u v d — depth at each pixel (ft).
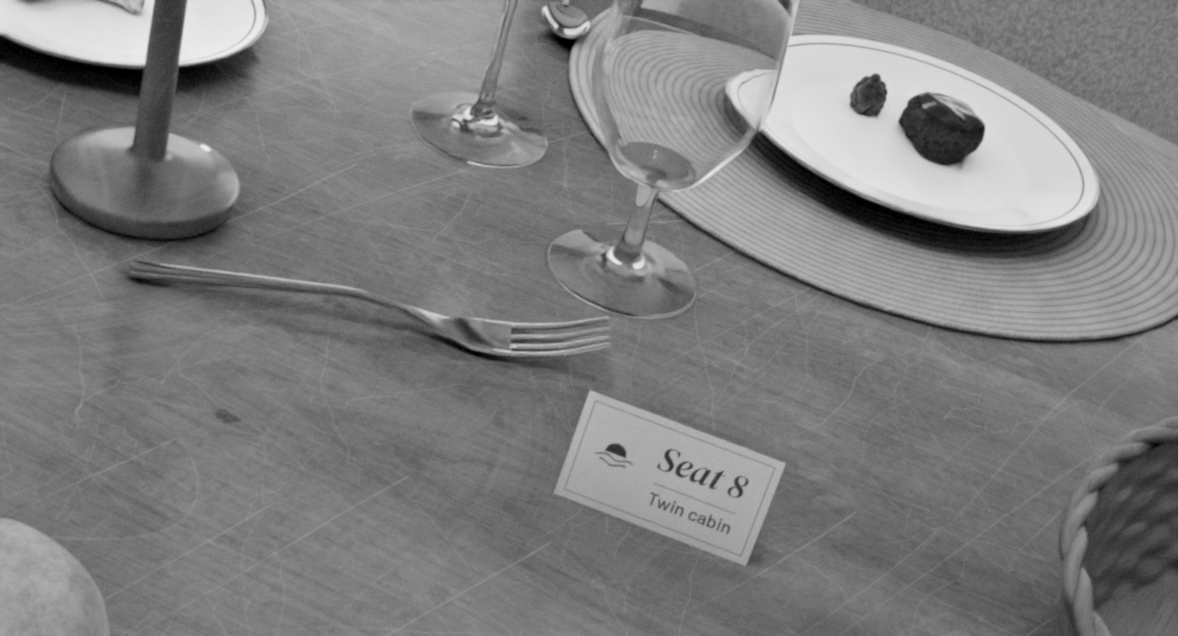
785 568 2.397
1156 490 2.476
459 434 2.456
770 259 3.022
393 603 2.163
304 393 2.445
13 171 2.701
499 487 2.386
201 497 2.230
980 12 4.469
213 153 2.797
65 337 2.416
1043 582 2.510
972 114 3.431
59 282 2.509
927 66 3.707
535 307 2.751
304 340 2.540
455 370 2.571
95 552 2.110
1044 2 4.415
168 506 2.203
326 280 2.672
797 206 3.195
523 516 2.351
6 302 2.445
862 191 3.173
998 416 2.823
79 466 2.221
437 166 3.019
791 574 2.390
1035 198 3.383
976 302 3.076
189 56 3.032
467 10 3.531
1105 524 2.389
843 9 3.980
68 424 2.278
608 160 3.181
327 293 2.580
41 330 2.415
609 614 2.241
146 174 2.670
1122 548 2.475
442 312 2.679
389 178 2.950
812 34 3.667
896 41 3.908
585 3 3.694
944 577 2.464
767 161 3.306
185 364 2.432
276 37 3.247
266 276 2.643
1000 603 2.449
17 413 2.271
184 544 2.157
